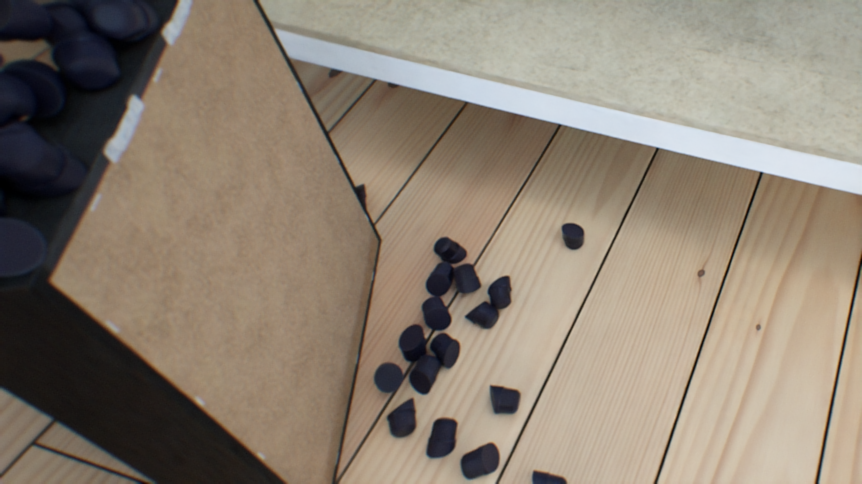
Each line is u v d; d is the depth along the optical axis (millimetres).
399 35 714
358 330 753
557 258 827
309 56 752
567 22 726
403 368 747
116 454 496
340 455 693
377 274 818
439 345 737
